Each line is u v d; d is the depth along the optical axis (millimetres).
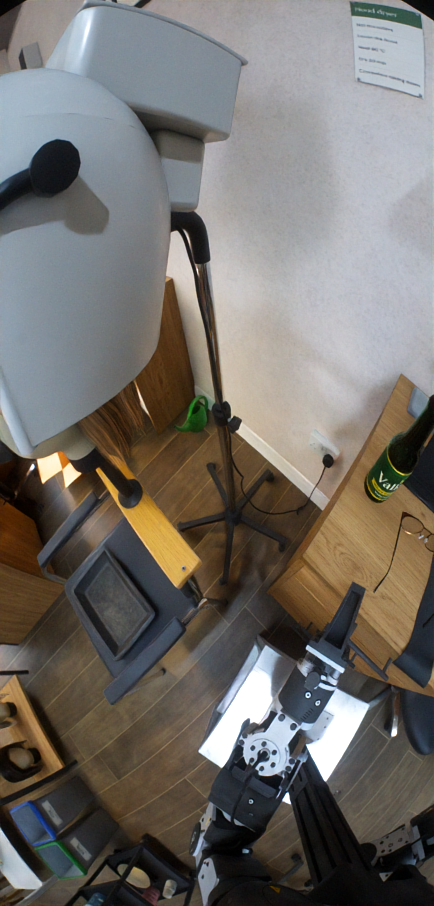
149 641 732
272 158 395
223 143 429
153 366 1332
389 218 318
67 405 156
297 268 608
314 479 1250
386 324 503
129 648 725
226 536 1346
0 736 824
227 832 147
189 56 62
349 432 861
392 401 512
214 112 124
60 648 1148
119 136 81
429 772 508
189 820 674
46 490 1623
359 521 412
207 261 350
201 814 692
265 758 183
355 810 555
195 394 1748
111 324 153
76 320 126
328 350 721
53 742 873
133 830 623
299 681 211
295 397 999
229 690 906
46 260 89
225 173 512
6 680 1033
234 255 741
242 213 593
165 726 949
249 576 1242
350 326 601
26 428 139
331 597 471
